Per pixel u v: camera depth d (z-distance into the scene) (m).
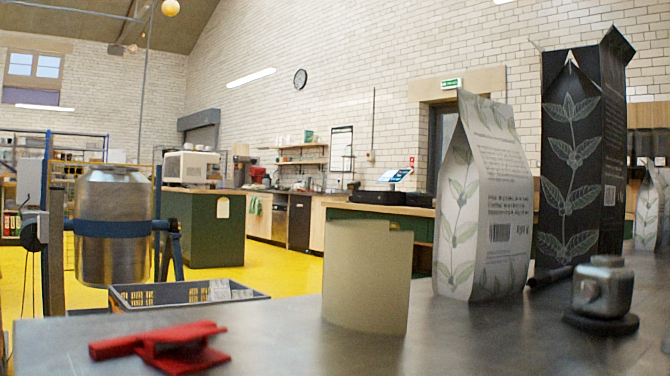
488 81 4.921
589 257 0.547
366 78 6.603
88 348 0.243
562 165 0.583
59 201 1.607
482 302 0.410
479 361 0.258
